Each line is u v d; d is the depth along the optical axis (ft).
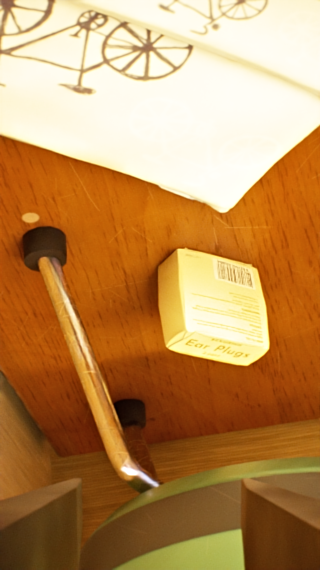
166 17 1.609
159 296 2.179
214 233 2.144
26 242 2.084
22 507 0.714
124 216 2.078
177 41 1.701
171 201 2.052
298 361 2.580
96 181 1.988
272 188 2.044
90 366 2.027
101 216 2.073
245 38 1.657
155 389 2.637
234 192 1.971
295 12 1.626
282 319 2.422
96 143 1.837
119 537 1.933
